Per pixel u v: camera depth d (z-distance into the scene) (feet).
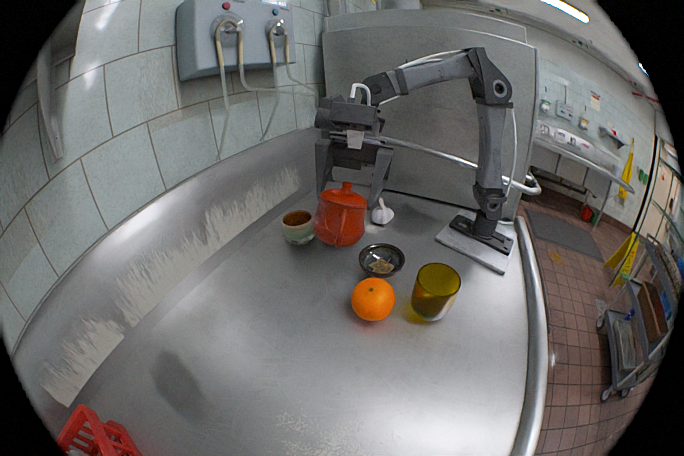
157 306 1.225
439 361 1.009
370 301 1.160
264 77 1.665
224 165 1.614
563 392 1.945
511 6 3.226
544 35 3.767
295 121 2.237
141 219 1.079
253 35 1.101
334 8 1.664
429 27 1.323
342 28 1.736
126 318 0.981
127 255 0.982
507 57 1.129
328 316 1.323
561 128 6.101
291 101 2.080
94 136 0.643
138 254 1.058
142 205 1.099
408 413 0.806
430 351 1.068
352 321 1.284
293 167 2.287
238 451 0.640
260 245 1.916
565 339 2.879
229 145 1.626
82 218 0.698
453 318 1.215
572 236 5.613
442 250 1.719
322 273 1.617
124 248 0.957
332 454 0.667
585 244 5.117
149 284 1.153
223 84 1.350
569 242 5.378
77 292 0.634
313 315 1.333
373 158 1.314
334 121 1.031
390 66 1.754
